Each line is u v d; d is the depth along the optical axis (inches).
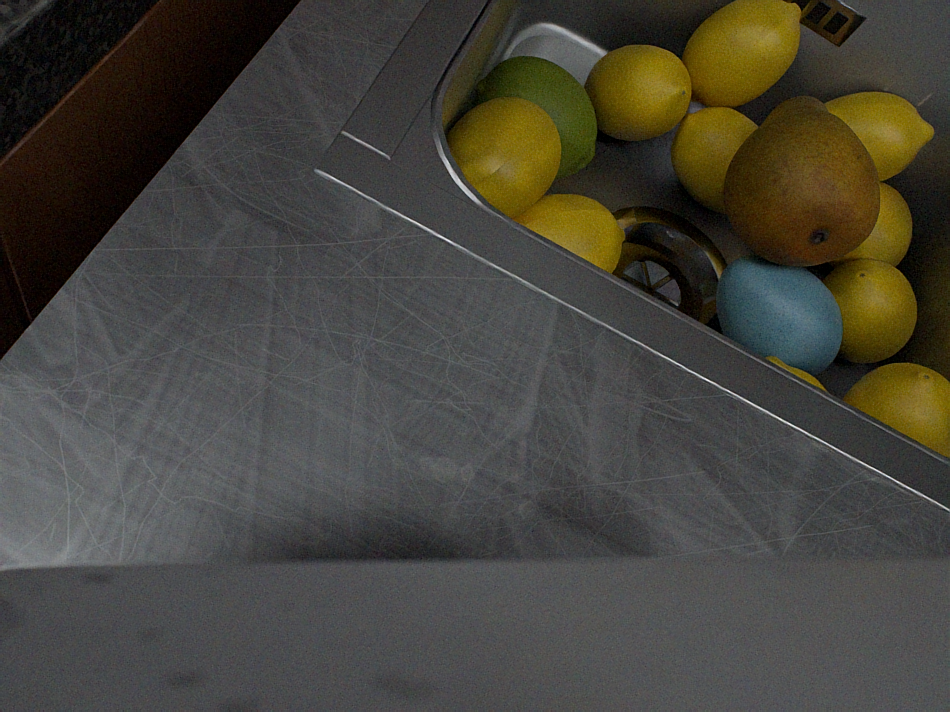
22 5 8.58
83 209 12.06
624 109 17.50
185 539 6.90
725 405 9.59
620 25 19.72
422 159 9.55
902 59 18.03
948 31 17.22
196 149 8.57
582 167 17.11
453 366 8.53
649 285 18.59
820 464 9.71
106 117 11.30
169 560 6.79
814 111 15.07
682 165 18.10
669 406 9.30
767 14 16.91
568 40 20.23
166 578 2.14
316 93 9.45
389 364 8.28
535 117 14.37
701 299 18.81
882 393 14.49
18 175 9.88
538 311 9.23
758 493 9.21
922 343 17.74
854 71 18.63
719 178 17.77
